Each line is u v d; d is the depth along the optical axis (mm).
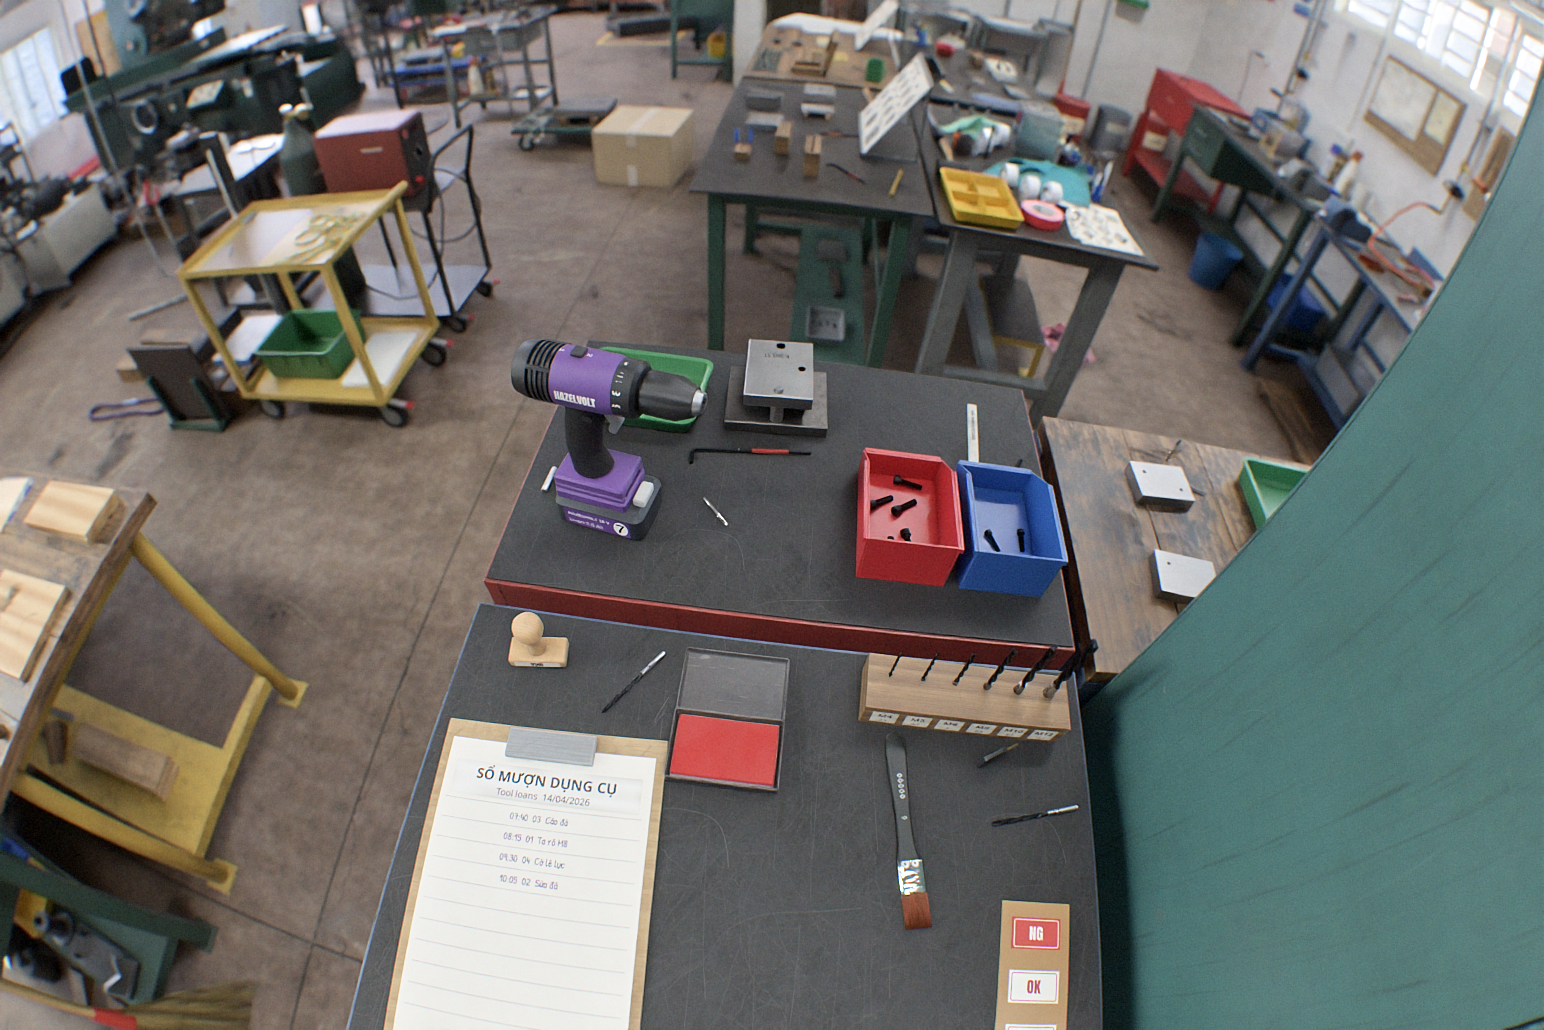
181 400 2205
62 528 939
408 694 1682
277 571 1896
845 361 2332
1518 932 158
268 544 1958
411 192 2190
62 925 982
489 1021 467
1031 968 510
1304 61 2595
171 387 2147
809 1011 494
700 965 516
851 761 637
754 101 2212
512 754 613
